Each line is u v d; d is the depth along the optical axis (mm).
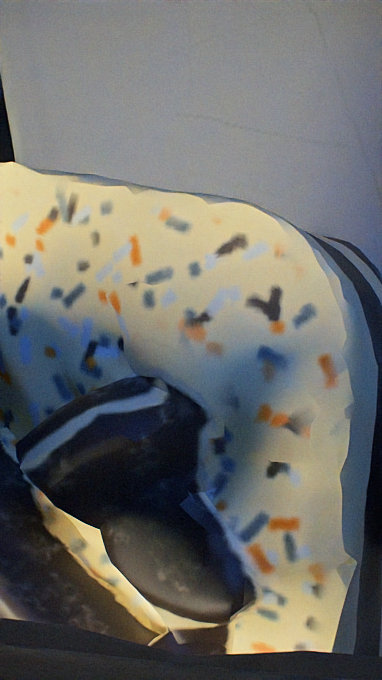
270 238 121
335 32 290
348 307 119
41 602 127
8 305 139
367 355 122
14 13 291
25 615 126
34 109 283
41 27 290
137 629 130
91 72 286
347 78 286
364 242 272
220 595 120
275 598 122
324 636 121
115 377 130
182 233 126
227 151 279
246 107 283
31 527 134
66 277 135
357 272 134
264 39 289
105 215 132
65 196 136
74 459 123
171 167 278
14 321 138
